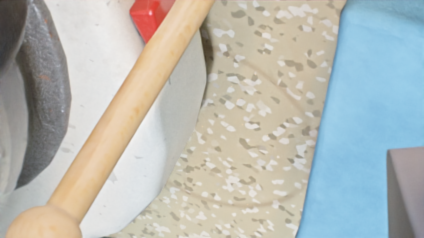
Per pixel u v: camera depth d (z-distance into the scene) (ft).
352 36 0.718
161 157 0.846
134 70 0.621
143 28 0.759
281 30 0.869
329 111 0.780
